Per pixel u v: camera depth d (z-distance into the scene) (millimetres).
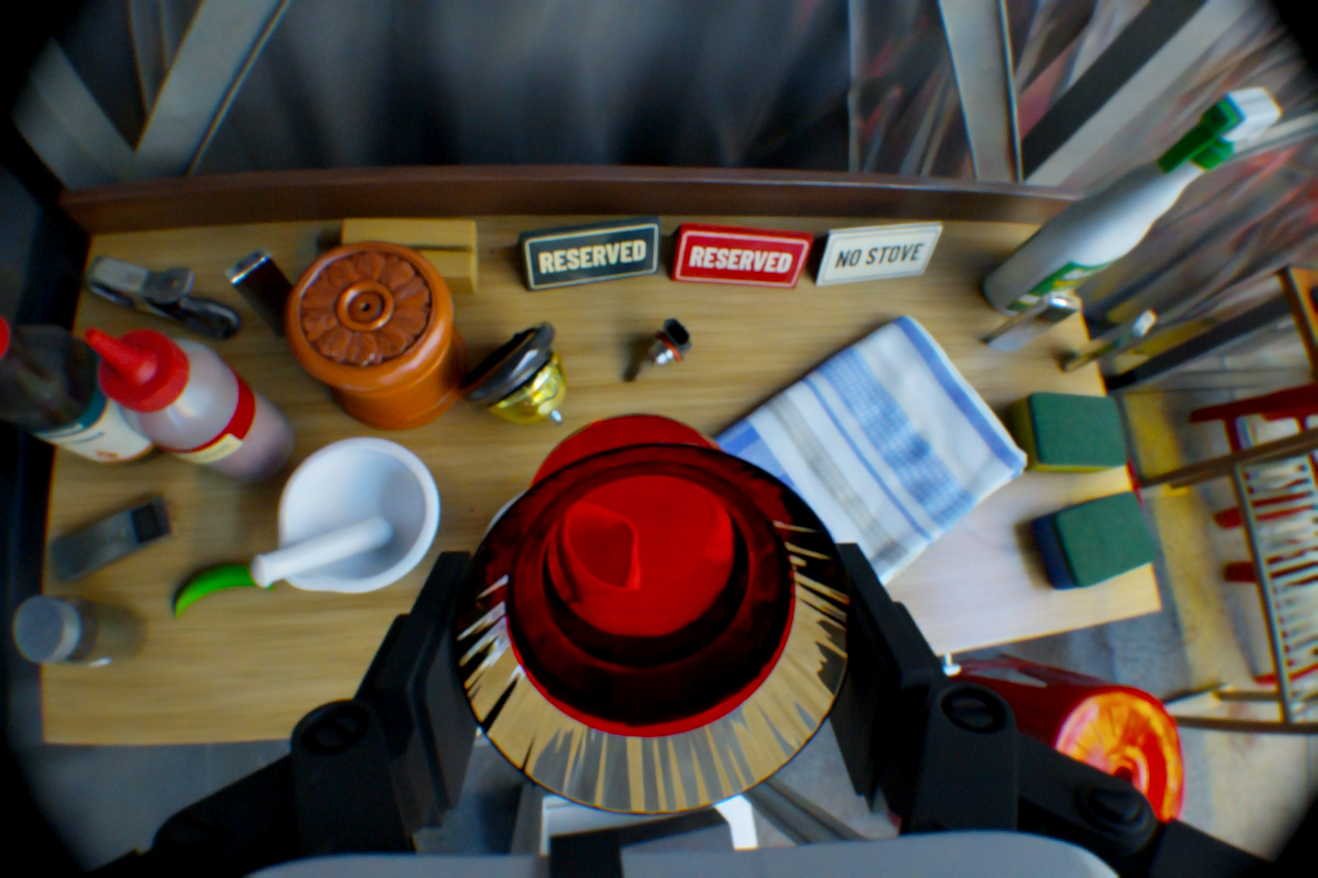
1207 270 1883
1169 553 1553
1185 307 1813
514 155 1550
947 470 514
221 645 405
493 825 1136
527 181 493
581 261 508
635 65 913
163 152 467
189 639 402
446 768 100
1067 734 898
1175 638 1487
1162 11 483
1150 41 502
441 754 98
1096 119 584
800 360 541
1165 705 1407
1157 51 498
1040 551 529
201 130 455
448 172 479
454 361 463
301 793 74
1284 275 896
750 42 893
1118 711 924
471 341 496
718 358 529
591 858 61
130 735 377
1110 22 862
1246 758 1429
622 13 823
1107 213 466
